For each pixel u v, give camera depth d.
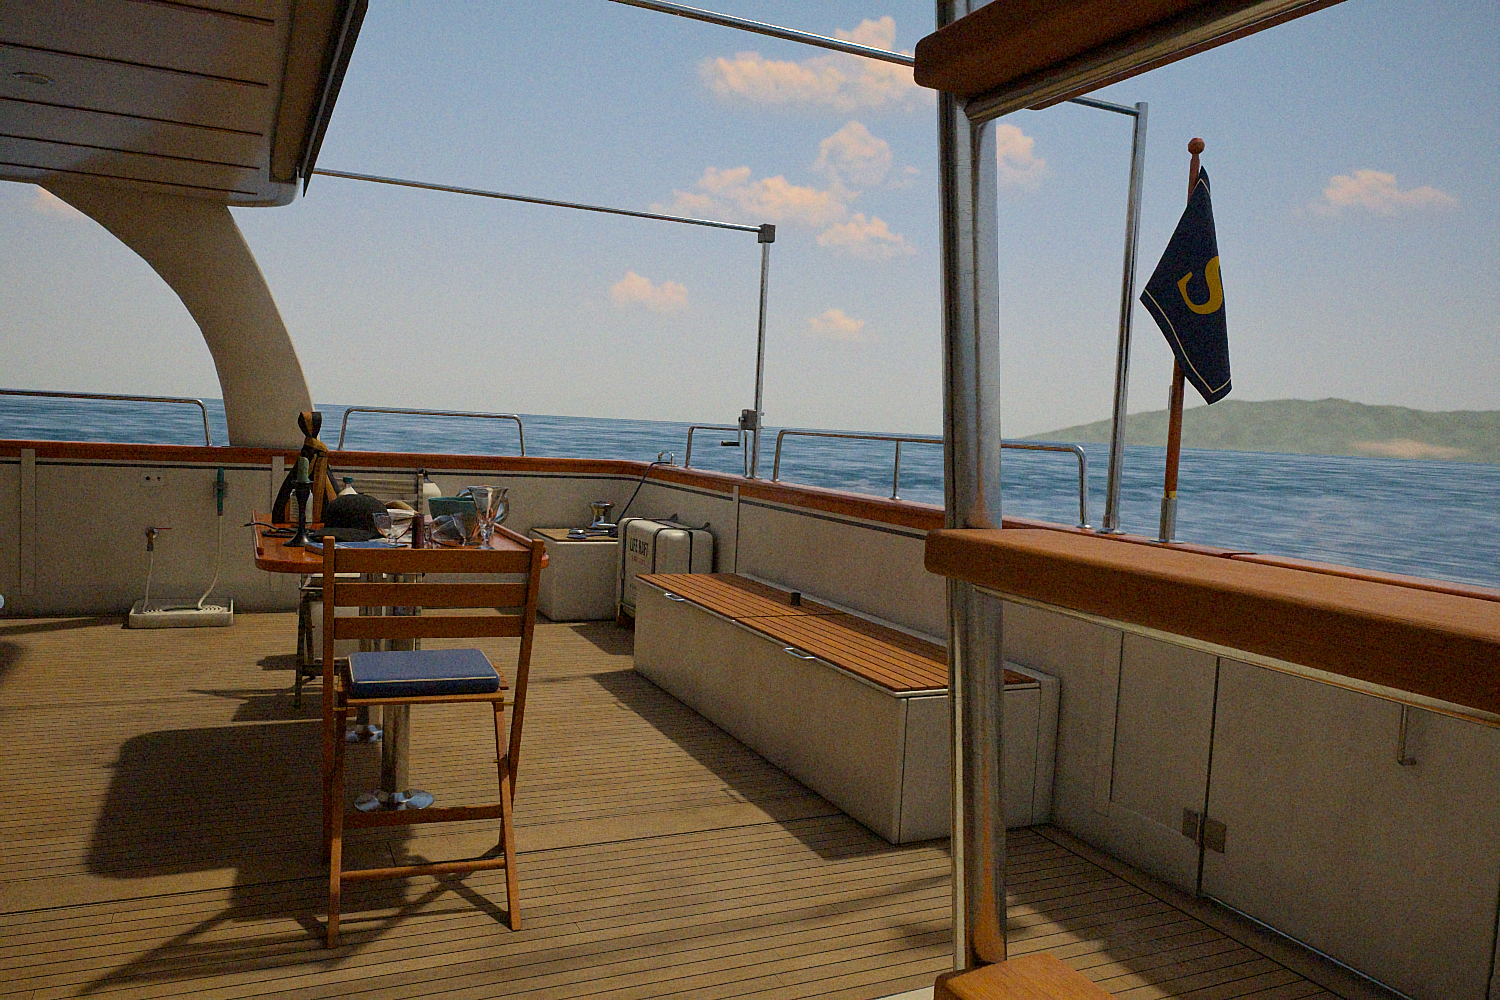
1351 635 0.390
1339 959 2.416
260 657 4.878
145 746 3.557
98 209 5.194
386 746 3.128
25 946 2.236
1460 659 0.355
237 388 5.801
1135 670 2.980
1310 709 2.493
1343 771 2.416
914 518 3.953
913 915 2.600
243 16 2.763
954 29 0.569
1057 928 2.568
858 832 3.122
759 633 3.781
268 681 4.467
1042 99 0.572
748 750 3.858
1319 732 2.471
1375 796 2.347
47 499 5.525
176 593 5.805
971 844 0.673
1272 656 0.423
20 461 5.461
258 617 5.776
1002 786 0.674
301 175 4.317
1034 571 0.546
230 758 3.483
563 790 3.348
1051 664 3.286
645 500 6.551
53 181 5.070
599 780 3.458
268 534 3.209
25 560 5.499
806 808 3.294
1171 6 0.476
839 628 3.867
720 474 5.557
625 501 6.774
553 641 5.551
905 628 3.944
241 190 5.086
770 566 5.015
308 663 4.441
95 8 2.764
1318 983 2.357
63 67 3.282
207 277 5.515
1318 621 0.402
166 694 4.191
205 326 5.615
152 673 4.497
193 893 2.519
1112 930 2.572
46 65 3.269
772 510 5.005
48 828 2.847
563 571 6.062
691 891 2.672
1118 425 3.103
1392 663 0.376
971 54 0.557
